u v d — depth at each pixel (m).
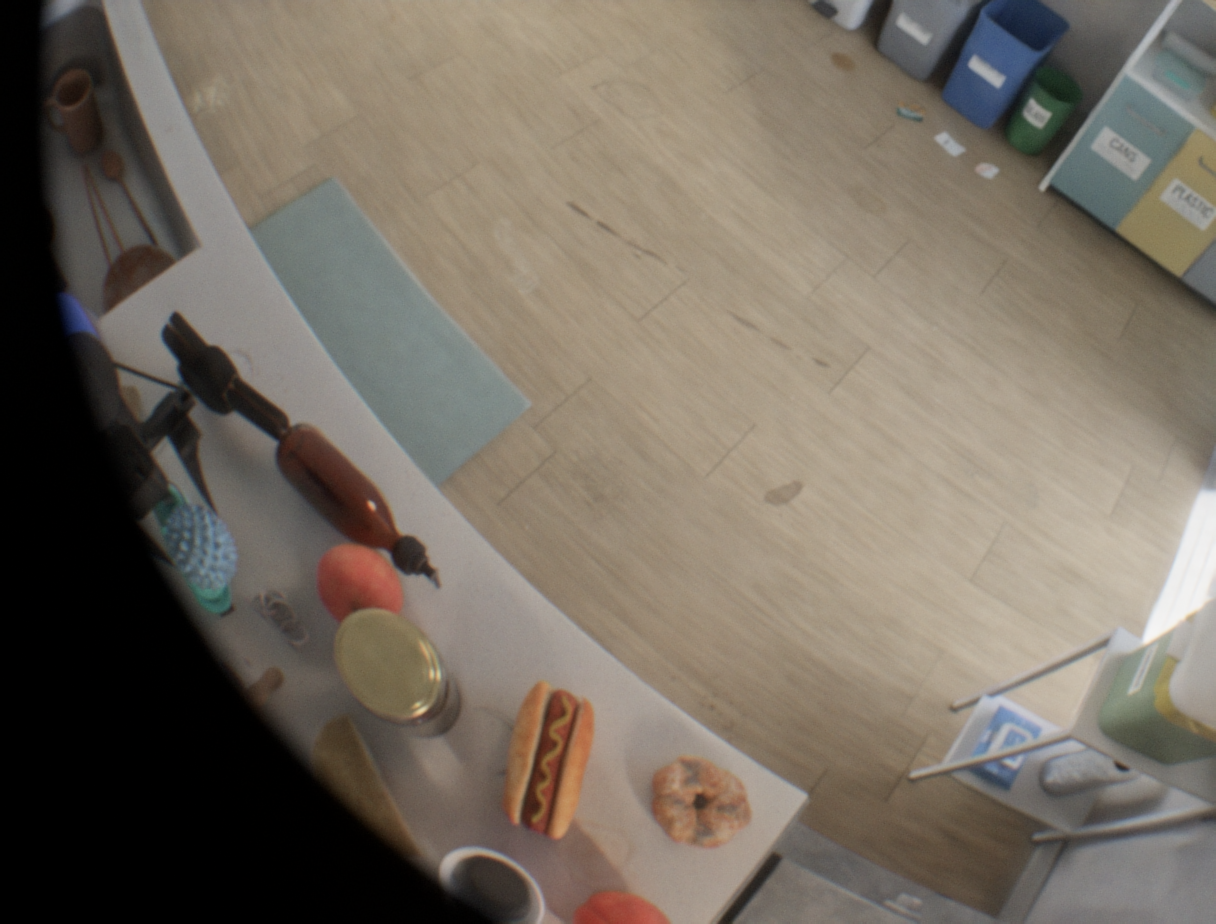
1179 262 2.722
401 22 2.029
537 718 0.480
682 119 2.334
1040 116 2.848
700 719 1.213
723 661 1.330
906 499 1.805
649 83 2.369
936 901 0.634
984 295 2.390
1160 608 1.838
